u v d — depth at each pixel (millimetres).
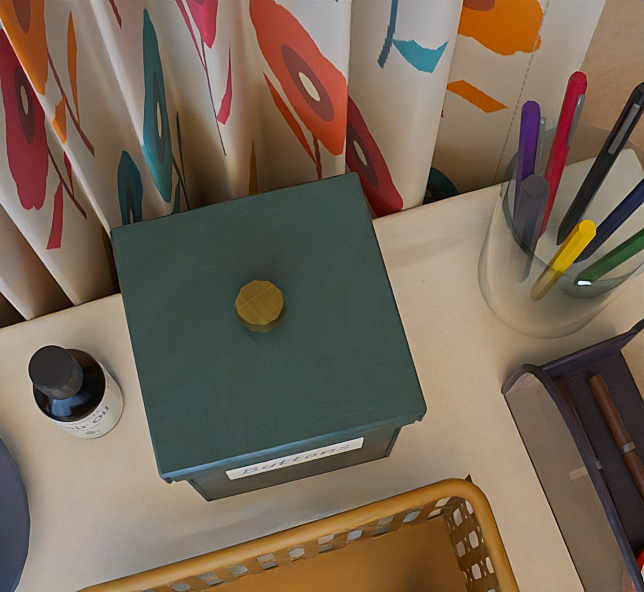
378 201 563
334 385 370
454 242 527
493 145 556
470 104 539
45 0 361
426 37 381
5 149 384
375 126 499
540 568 472
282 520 479
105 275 583
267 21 424
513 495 484
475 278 521
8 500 464
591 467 398
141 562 471
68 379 417
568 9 409
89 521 477
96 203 424
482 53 489
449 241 527
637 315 515
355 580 467
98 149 454
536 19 432
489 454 490
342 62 377
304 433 364
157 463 361
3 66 392
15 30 301
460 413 497
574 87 395
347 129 556
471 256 525
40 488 482
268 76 474
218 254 387
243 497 482
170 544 474
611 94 756
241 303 361
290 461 421
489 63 491
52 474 484
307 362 373
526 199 389
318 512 480
